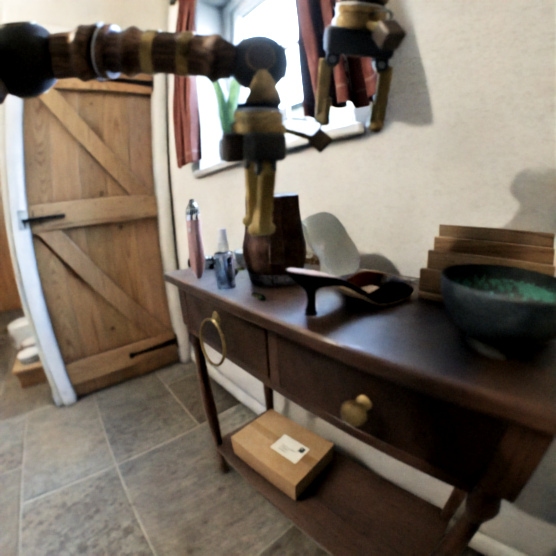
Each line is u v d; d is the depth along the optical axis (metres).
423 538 0.424
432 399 0.230
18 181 0.889
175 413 1.173
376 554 0.412
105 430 1.010
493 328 0.183
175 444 0.976
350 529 0.488
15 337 1.574
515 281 0.258
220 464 0.834
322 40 0.507
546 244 0.291
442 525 0.442
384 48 0.206
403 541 0.429
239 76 0.260
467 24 0.328
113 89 1.115
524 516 0.365
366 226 0.618
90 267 1.210
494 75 0.330
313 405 0.375
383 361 0.242
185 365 1.613
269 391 0.936
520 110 0.318
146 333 1.486
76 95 1.009
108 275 1.297
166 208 1.436
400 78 0.464
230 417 1.156
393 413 0.268
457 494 0.428
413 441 0.251
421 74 0.429
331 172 0.659
